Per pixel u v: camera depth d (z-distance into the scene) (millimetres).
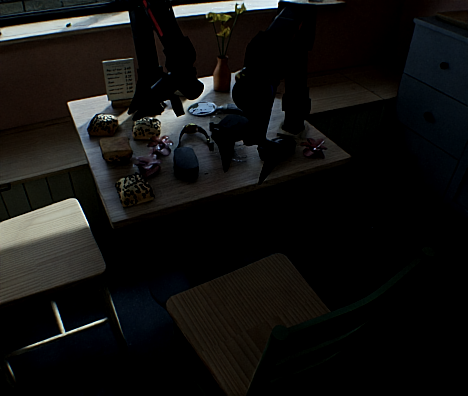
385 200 2224
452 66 1840
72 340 1500
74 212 1404
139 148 1203
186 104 1435
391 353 1491
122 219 960
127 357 1457
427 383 1394
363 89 2299
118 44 1871
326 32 2347
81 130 1280
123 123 1319
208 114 1380
